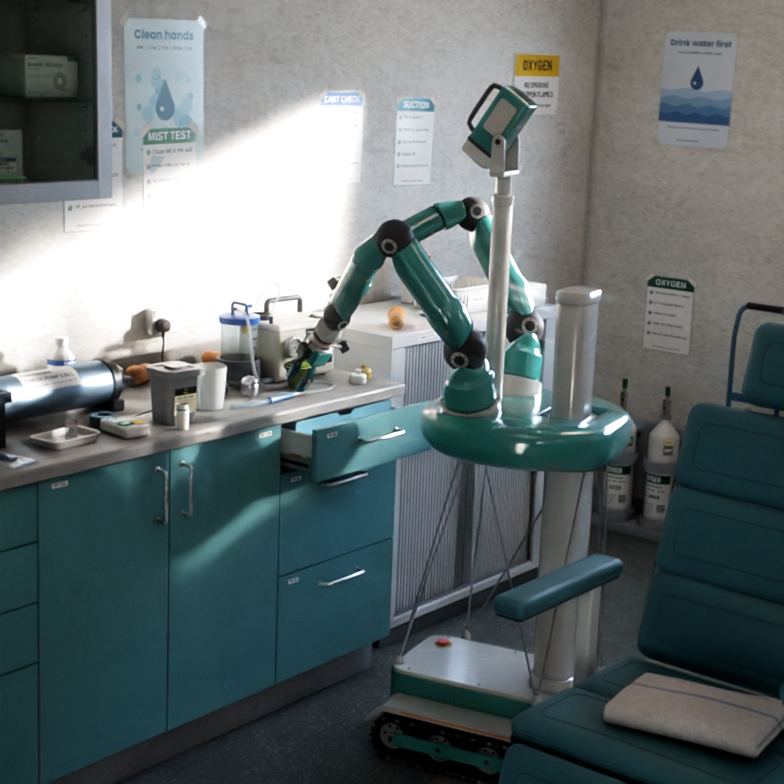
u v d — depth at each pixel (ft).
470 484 17.004
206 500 13.071
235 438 13.221
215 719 13.946
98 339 14.360
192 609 13.161
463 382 12.711
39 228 13.633
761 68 18.809
